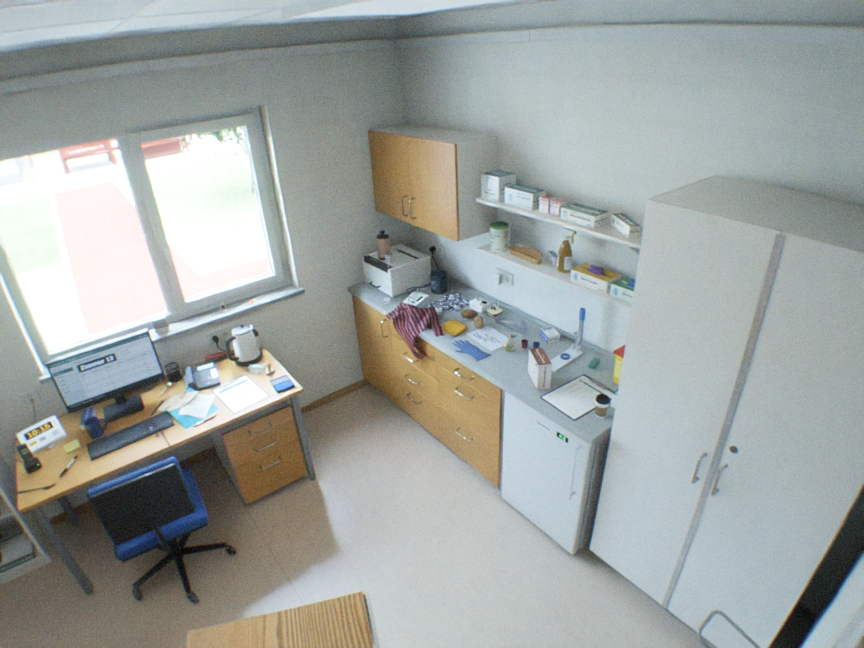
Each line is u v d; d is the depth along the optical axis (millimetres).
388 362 3653
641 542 2281
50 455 2491
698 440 1862
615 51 2151
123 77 2436
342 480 3279
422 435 3623
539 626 2361
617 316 2646
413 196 3199
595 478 2445
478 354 2842
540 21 2396
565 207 2468
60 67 2252
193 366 3189
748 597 1882
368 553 2784
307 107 3087
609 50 2171
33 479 2338
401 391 3642
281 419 2985
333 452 3513
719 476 1785
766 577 1789
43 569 2703
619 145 2302
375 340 3704
